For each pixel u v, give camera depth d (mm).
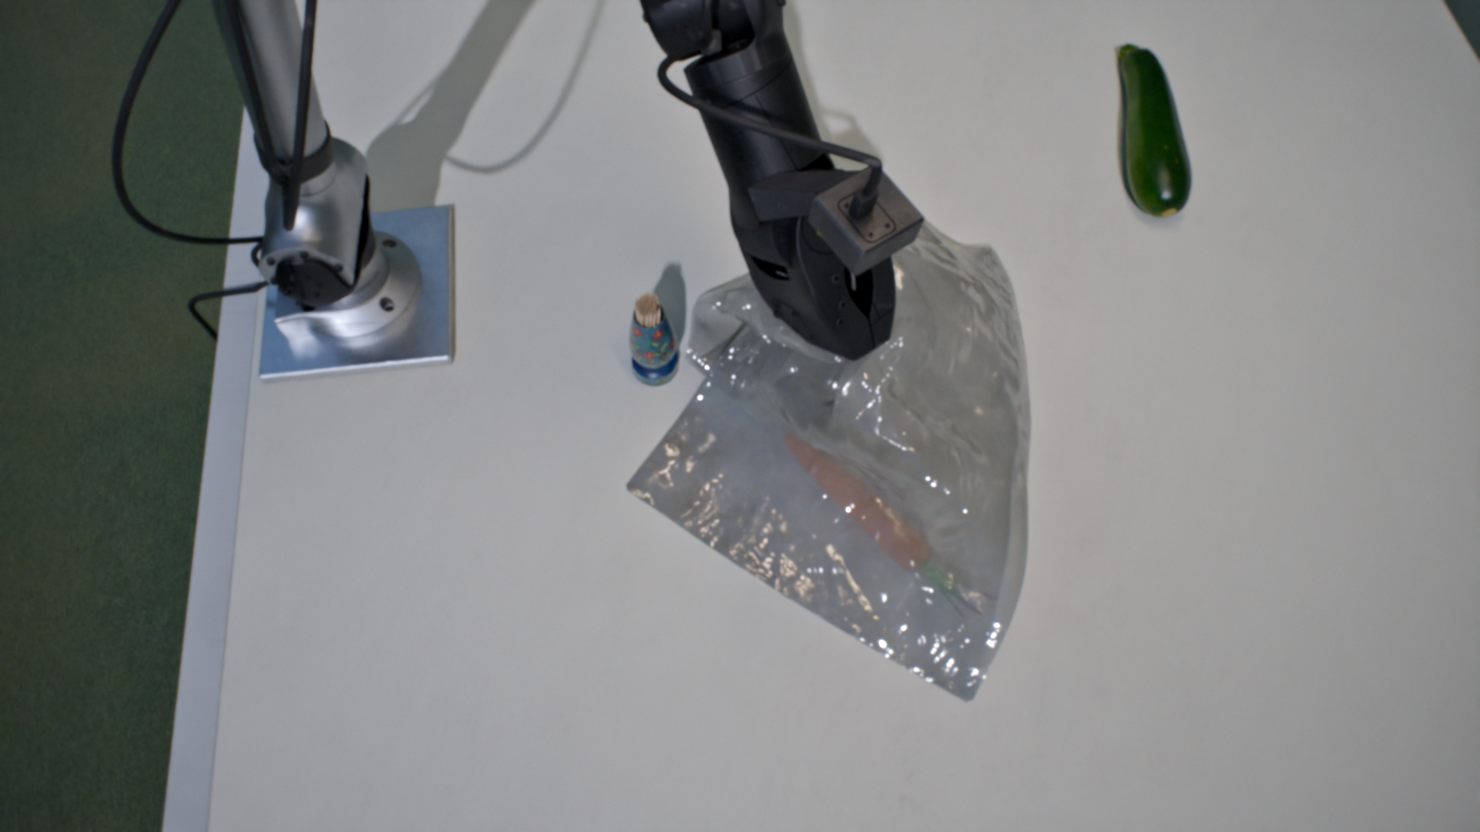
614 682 743
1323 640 752
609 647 754
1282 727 725
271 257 742
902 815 702
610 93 990
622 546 788
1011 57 1006
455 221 925
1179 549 784
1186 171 887
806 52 1011
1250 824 698
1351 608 762
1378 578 772
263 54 610
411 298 864
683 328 873
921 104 981
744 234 672
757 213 630
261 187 947
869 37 1019
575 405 842
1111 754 718
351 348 853
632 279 896
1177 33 1018
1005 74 997
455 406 842
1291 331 867
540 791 710
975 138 962
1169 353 859
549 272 900
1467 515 794
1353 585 770
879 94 987
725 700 737
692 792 709
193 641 762
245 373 861
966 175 943
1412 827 696
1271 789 707
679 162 952
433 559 785
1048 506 800
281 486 812
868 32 1022
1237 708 731
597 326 875
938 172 945
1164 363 855
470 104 985
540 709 735
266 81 629
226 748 725
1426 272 892
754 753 720
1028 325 872
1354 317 873
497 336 871
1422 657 746
